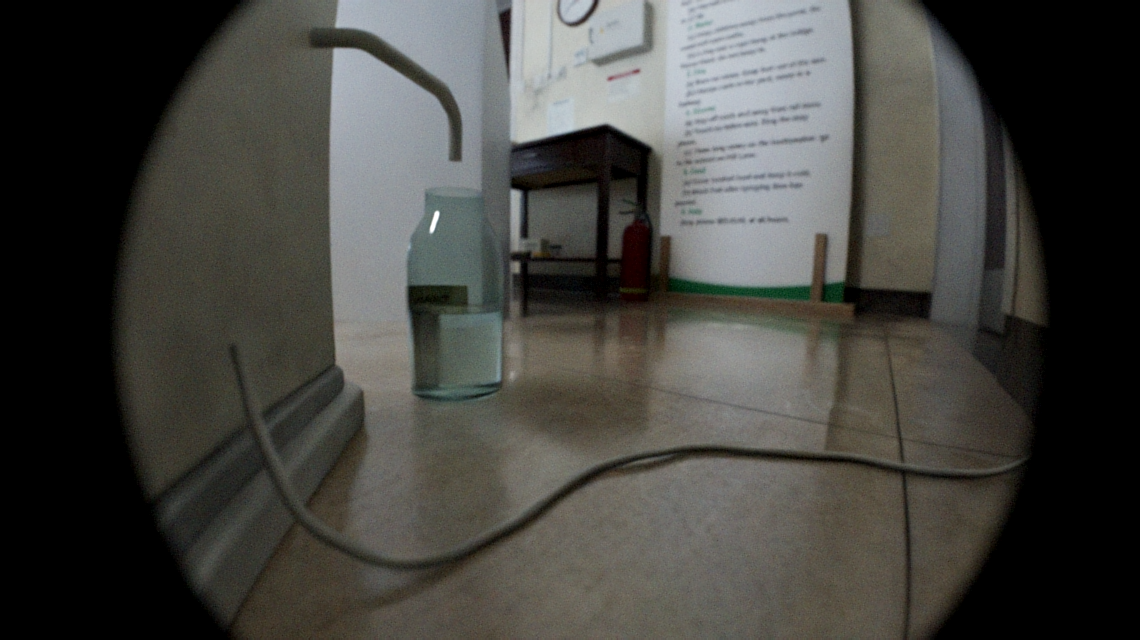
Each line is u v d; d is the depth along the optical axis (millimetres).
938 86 1212
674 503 241
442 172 947
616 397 442
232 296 183
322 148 294
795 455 300
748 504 239
